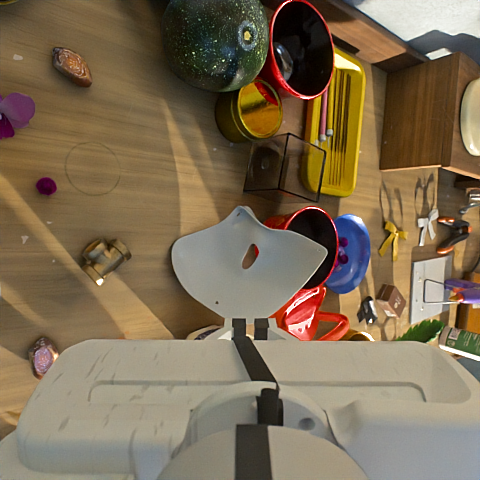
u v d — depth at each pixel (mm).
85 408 137
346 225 632
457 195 933
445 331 933
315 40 488
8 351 349
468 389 140
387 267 755
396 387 155
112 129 392
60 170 364
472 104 590
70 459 123
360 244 649
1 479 121
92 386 152
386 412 121
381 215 725
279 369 163
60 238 369
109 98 387
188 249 455
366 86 661
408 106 659
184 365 166
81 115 372
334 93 605
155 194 428
